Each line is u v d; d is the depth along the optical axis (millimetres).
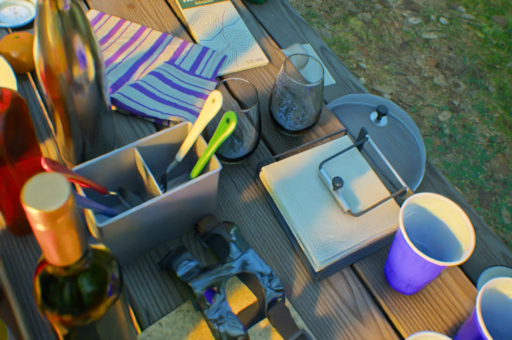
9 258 625
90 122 630
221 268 588
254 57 900
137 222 589
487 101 2084
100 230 558
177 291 628
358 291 661
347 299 652
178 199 609
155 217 605
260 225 701
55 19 528
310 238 669
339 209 703
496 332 619
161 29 919
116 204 682
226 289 634
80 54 560
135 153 625
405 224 652
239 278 644
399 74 2115
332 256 661
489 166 1867
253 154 775
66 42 544
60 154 728
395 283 658
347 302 650
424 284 634
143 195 674
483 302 589
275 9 1526
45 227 326
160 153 663
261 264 608
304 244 670
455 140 1925
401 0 2443
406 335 634
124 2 951
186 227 668
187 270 593
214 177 624
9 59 774
